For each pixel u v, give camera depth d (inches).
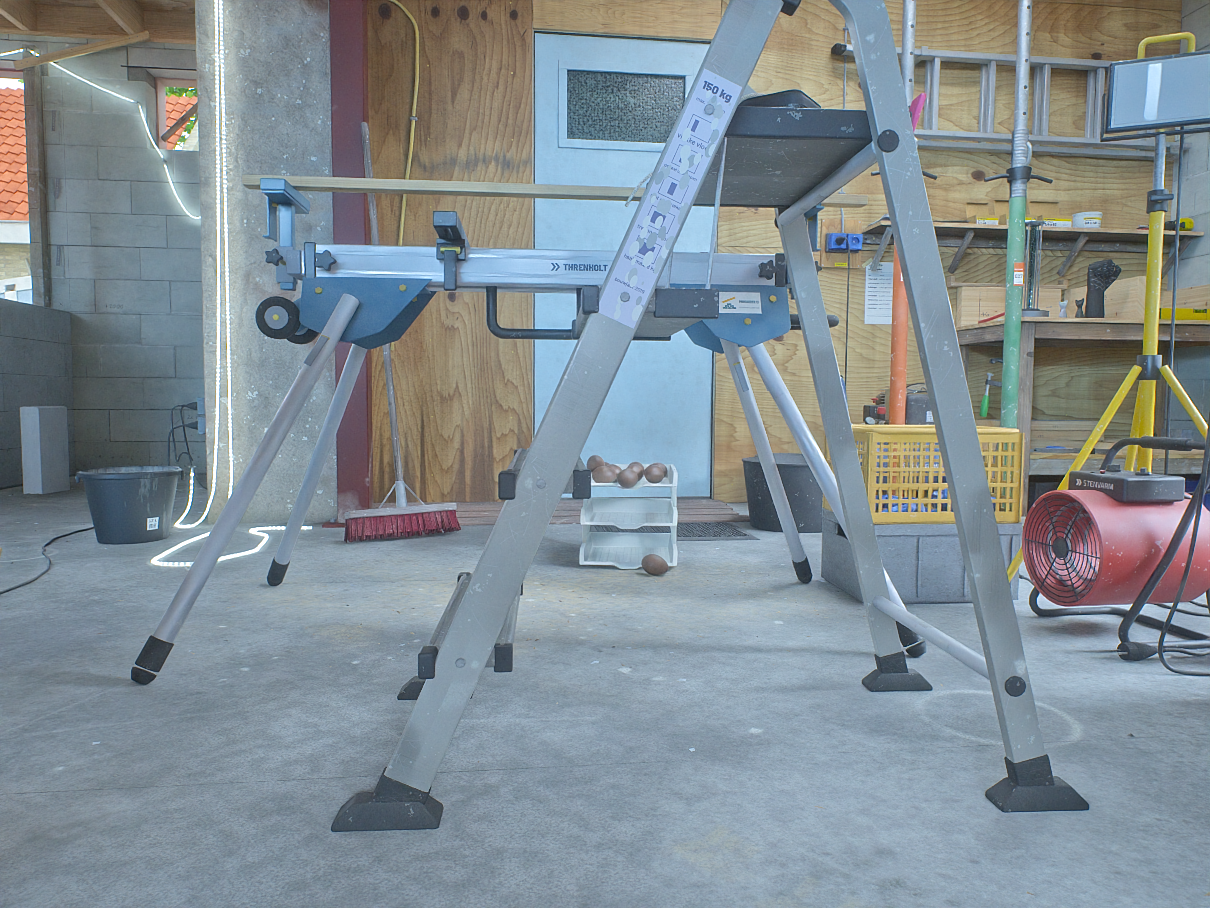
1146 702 55.37
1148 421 79.75
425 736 38.64
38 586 86.63
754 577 93.30
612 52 152.26
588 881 34.46
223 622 73.38
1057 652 66.24
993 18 159.52
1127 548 66.55
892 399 129.23
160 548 108.52
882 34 37.85
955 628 73.01
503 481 37.87
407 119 147.21
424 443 151.46
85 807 40.36
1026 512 143.77
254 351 128.70
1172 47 164.57
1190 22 162.30
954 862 36.06
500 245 150.75
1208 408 158.39
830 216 158.14
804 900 33.25
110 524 110.36
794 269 55.09
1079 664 63.26
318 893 33.51
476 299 150.87
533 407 154.33
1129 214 165.85
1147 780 43.98
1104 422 79.39
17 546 109.26
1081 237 157.36
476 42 147.80
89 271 202.34
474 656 38.53
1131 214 165.91
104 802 40.86
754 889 33.98
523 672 60.58
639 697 55.68
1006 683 40.30
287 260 68.37
